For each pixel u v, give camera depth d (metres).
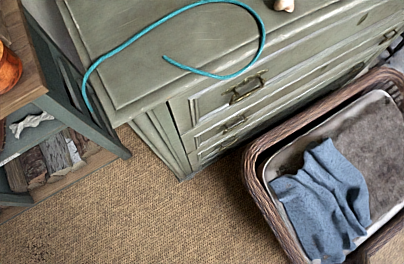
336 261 0.852
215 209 1.196
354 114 0.928
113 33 0.338
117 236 1.162
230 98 0.507
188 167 0.981
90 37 0.336
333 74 0.858
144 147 1.294
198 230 1.168
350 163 0.886
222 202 1.205
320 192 0.808
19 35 0.558
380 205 0.893
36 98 0.557
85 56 0.331
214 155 0.998
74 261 1.125
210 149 0.869
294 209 0.864
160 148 0.547
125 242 1.153
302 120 0.884
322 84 0.931
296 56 0.498
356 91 0.933
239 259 1.126
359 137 0.896
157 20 0.343
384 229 0.934
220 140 0.800
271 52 0.402
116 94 0.308
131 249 1.144
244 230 1.165
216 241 1.152
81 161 1.109
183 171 0.982
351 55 0.764
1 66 0.462
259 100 0.618
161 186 1.232
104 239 1.158
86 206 1.205
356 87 0.925
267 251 1.134
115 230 1.170
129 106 0.307
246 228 1.167
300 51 0.484
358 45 0.669
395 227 0.915
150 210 1.198
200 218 1.184
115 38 0.335
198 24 0.340
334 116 0.951
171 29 0.338
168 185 1.233
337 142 0.872
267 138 0.863
